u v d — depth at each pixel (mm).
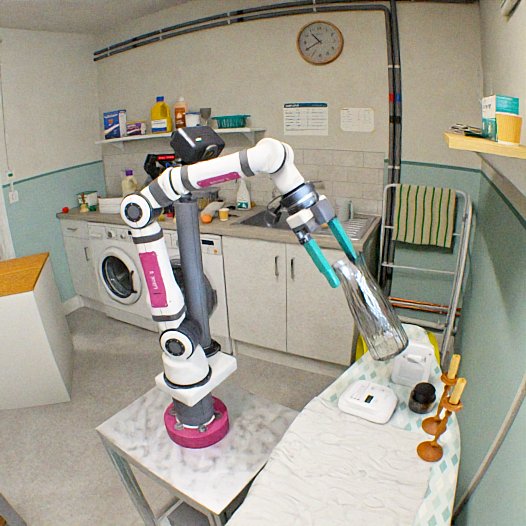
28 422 1783
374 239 2208
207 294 2308
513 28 863
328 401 801
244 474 783
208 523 1083
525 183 640
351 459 639
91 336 2726
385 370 892
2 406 1833
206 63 2414
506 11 868
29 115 2370
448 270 2207
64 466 1524
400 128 2006
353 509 528
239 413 982
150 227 716
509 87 1003
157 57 2560
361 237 1875
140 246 726
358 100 2082
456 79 1760
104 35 2690
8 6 1635
